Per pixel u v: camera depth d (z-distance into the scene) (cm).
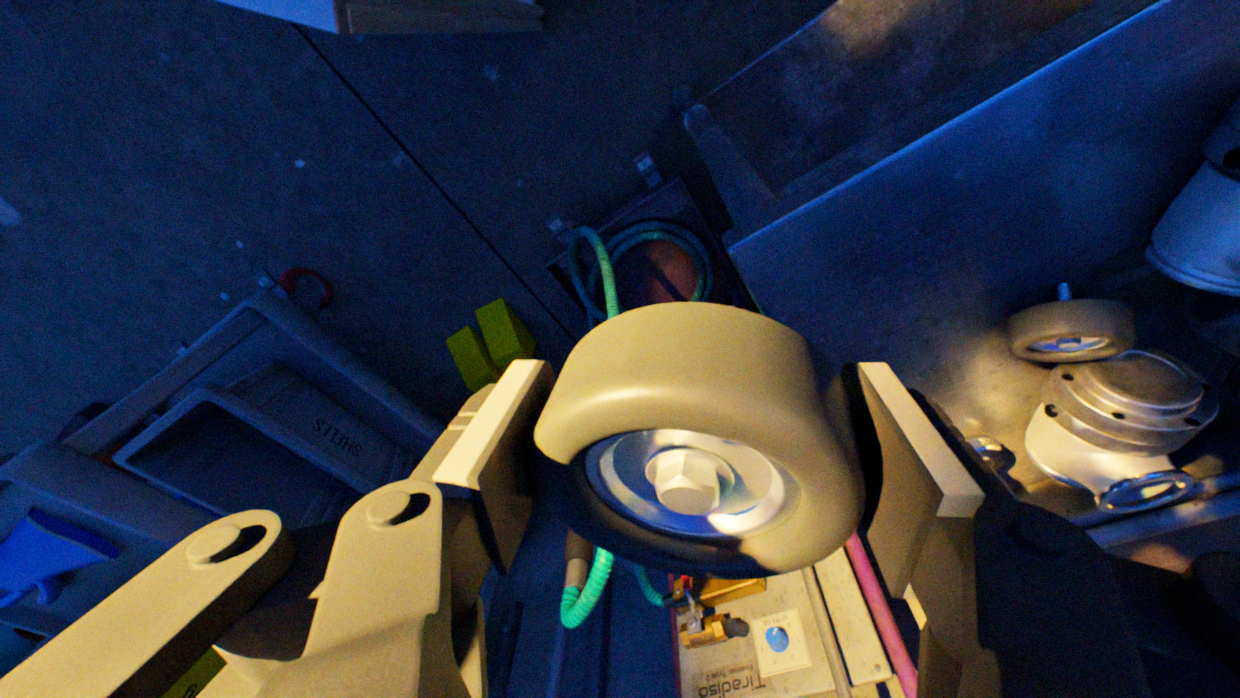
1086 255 28.4
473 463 6.6
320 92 97.7
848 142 78.4
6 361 139.6
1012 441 38.7
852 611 65.1
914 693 56.7
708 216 115.1
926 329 31.7
